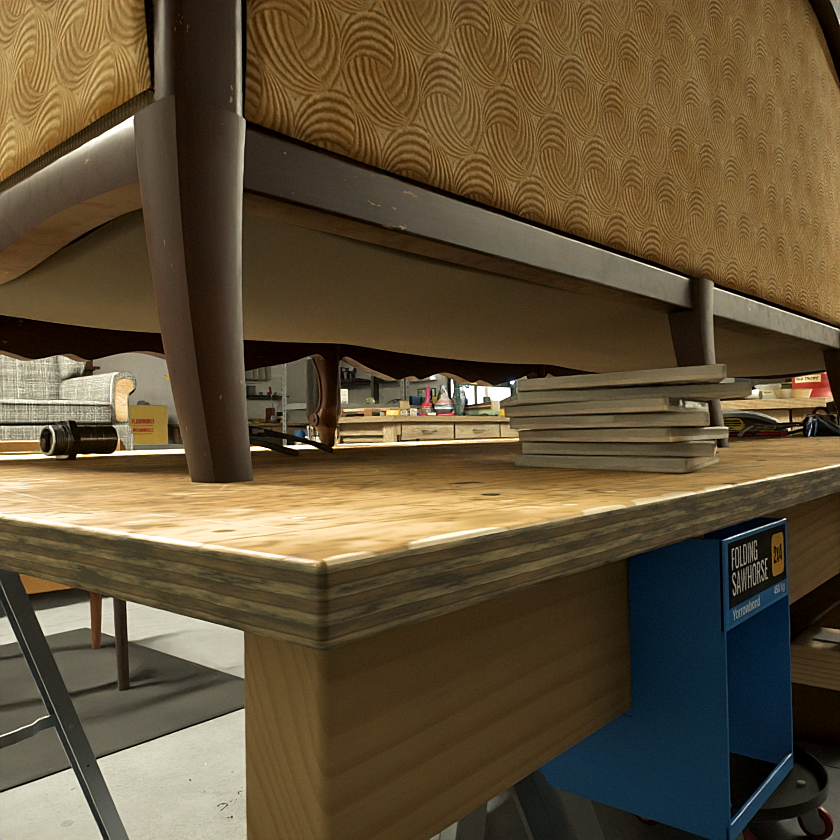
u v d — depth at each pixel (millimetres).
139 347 1197
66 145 538
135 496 333
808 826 1380
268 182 479
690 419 438
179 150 424
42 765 1738
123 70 466
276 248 646
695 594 337
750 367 1895
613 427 521
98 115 489
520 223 685
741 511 352
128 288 765
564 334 1209
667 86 934
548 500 282
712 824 332
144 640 2806
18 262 635
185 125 425
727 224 1054
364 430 5227
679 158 950
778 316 1222
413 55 590
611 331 1204
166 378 9735
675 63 952
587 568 241
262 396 10635
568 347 1355
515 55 696
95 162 490
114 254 648
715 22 1043
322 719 216
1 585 1086
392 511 252
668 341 1335
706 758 334
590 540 242
